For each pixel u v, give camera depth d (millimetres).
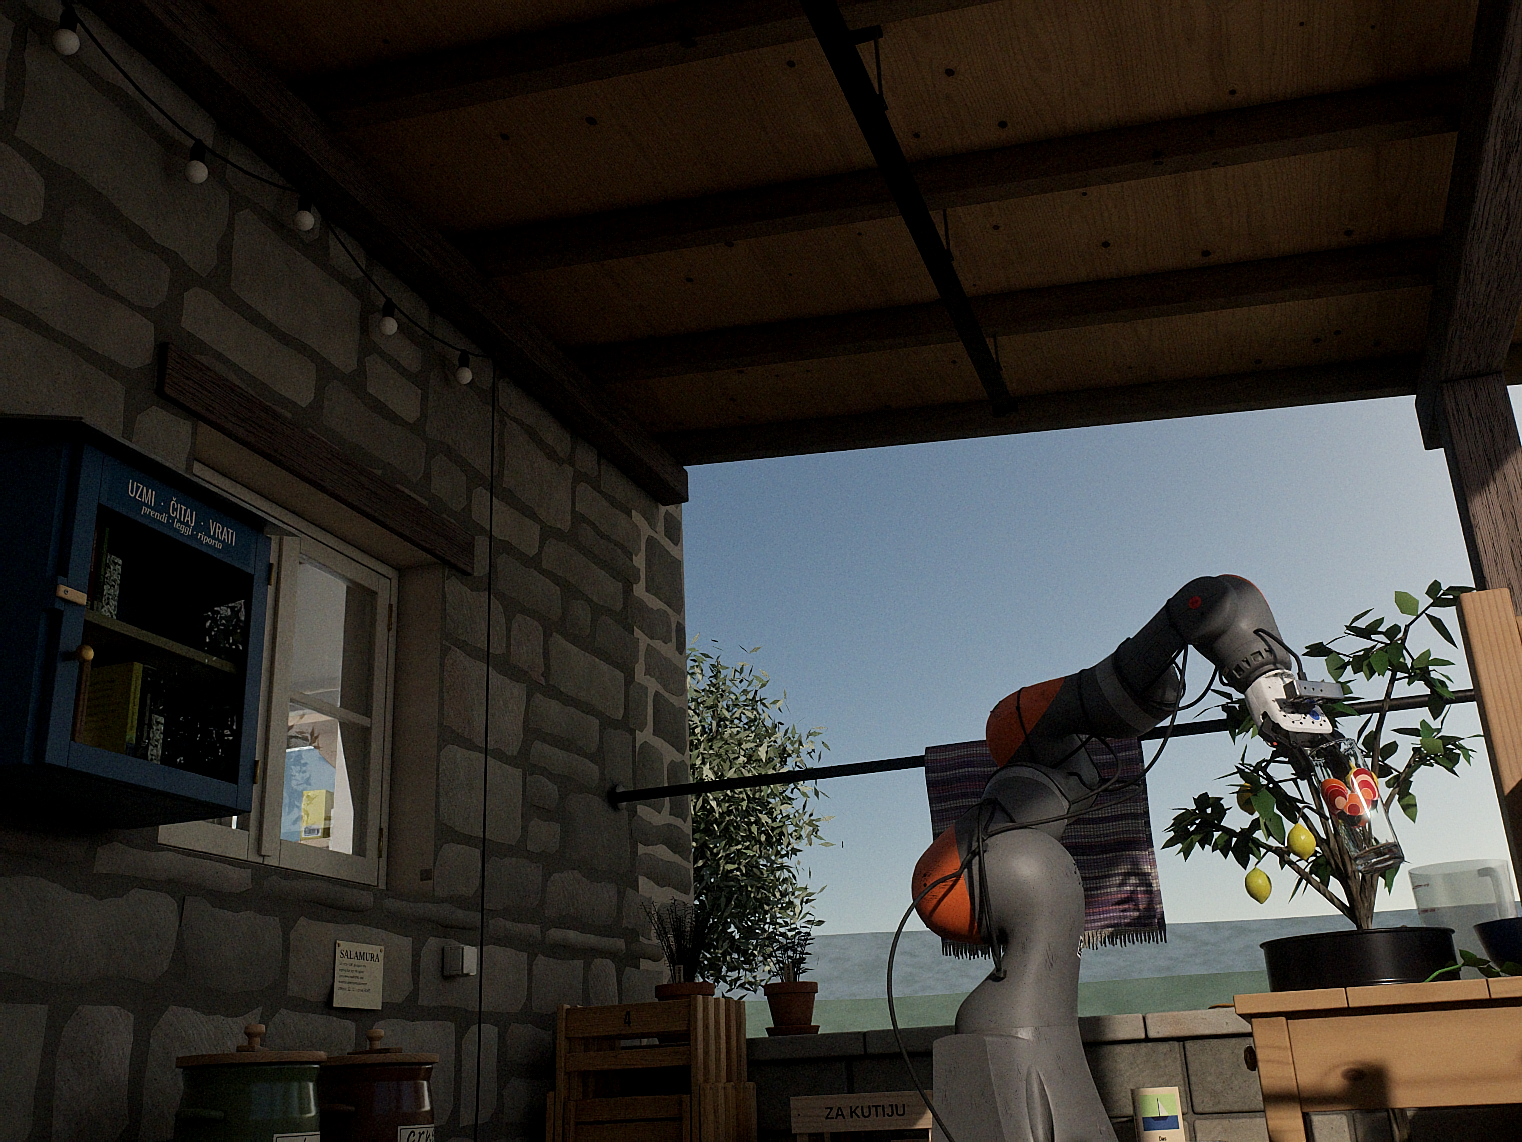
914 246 3819
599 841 4217
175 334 2817
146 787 2172
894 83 3178
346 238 3429
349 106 3184
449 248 3692
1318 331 4165
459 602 3662
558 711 4099
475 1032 3431
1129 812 3801
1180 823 3266
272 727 3087
